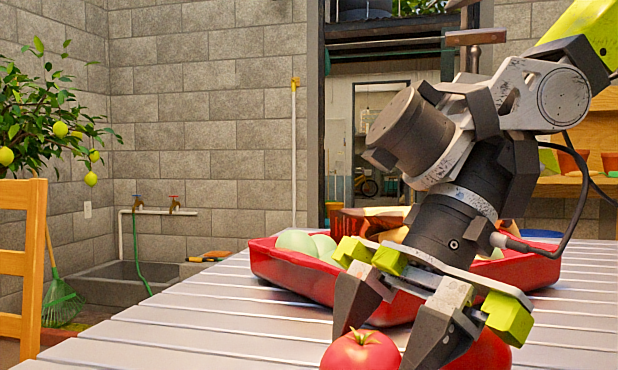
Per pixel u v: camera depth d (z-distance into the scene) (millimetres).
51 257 2815
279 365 447
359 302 400
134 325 555
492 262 599
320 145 3223
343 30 5149
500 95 364
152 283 3038
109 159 3669
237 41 3338
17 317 1154
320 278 595
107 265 3550
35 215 1137
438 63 7510
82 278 3174
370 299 406
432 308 342
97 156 2348
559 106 369
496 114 360
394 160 386
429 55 7422
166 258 3627
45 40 3048
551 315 579
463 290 339
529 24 2807
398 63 7685
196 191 3513
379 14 8386
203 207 3509
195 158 3496
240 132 3380
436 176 377
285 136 3286
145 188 3636
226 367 444
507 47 2849
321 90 3194
